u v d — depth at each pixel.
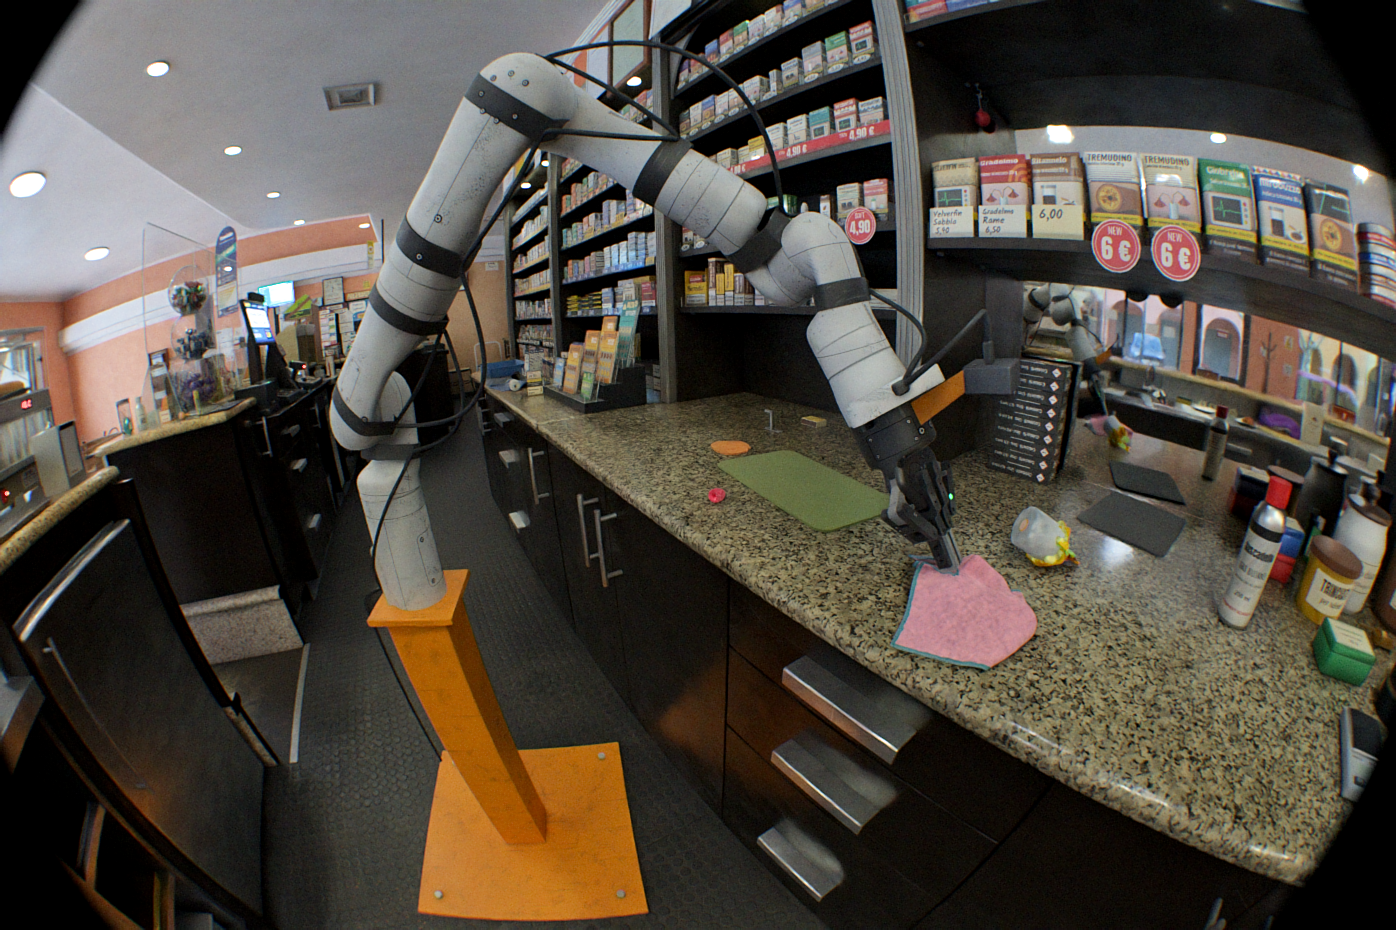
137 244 2.305
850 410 0.362
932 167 0.606
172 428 0.895
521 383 1.821
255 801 0.583
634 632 0.944
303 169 1.975
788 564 0.522
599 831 0.827
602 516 0.875
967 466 0.800
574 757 1.045
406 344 0.433
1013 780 0.266
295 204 2.526
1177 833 0.109
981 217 0.552
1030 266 0.660
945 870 0.320
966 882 0.293
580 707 1.242
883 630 0.394
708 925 0.602
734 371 1.500
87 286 2.210
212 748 0.524
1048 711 0.257
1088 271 0.569
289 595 1.330
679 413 1.266
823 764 0.485
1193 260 0.299
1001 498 0.651
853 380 0.400
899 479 0.387
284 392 1.682
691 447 0.967
